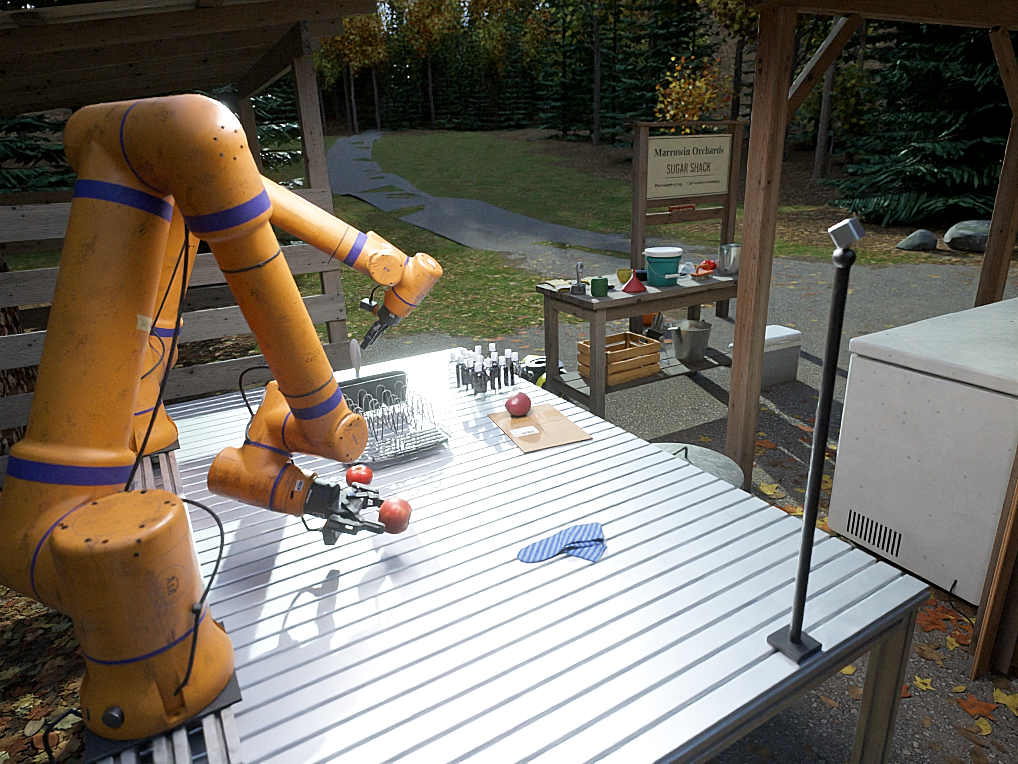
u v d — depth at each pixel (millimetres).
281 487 1241
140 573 816
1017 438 1969
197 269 2950
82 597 806
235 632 1110
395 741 890
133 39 2574
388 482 1602
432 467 1670
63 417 909
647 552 1282
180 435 1934
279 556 1319
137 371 982
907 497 2313
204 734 866
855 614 1093
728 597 1146
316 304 3248
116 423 953
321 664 1032
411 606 1156
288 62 3146
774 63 2261
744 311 2587
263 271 1013
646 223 5427
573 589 1183
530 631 1084
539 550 1298
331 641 1080
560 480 1577
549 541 1326
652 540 1335
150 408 1710
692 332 4013
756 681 965
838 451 2533
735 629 1070
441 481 1596
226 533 1416
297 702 961
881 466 2379
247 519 1461
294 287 1075
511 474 1616
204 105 889
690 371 3960
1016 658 1918
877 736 1248
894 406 2292
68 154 970
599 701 941
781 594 1148
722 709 920
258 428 1275
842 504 2559
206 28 2678
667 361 4146
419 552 1313
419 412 1953
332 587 1216
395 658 1037
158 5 2584
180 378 3041
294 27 2905
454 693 965
